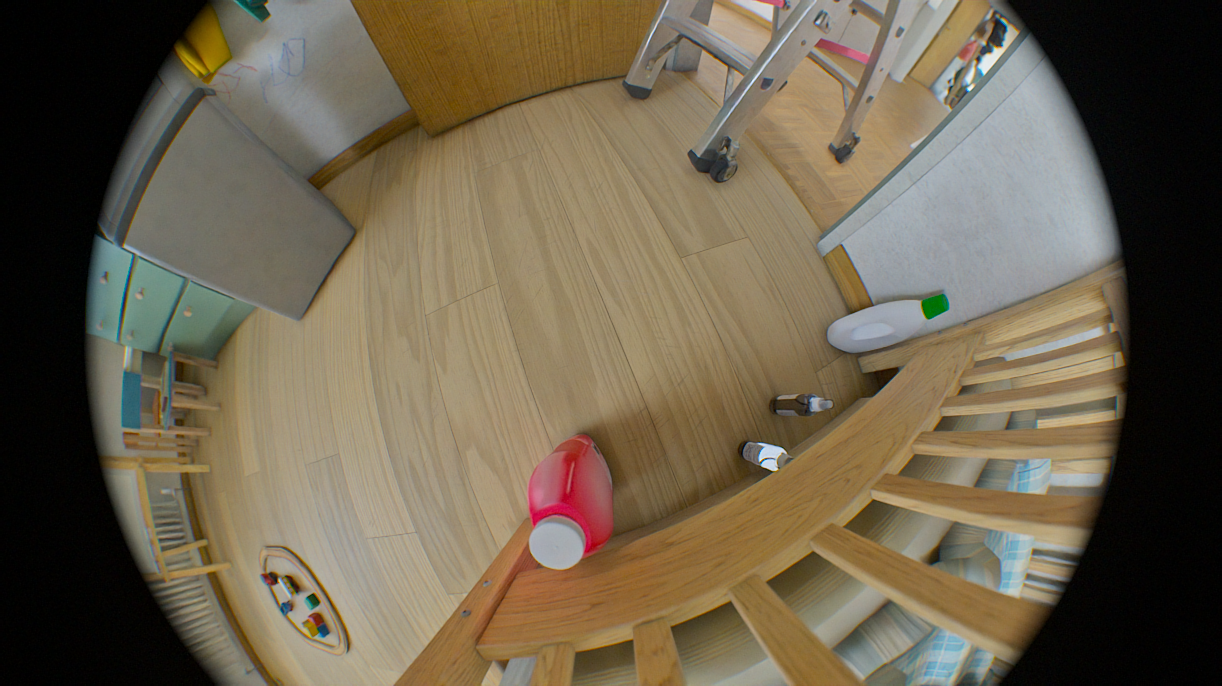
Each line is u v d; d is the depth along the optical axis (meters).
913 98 1.072
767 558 0.158
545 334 0.534
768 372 0.515
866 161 0.692
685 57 0.706
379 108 0.576
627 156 0.642
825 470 0.230
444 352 0.527
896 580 0.069
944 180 0.209
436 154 0.667
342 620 0.335
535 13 0.436
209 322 0.390
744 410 0.499
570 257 0.571
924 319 0.292
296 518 0.409
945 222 0.240
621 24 0.539
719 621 0.141
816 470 0.241
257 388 0.496
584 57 0.630
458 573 0.418
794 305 0.548
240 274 0.300
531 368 0.519
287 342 0.533
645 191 0.613
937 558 0.102
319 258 0.515
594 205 0.603
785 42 0.268
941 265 0.277
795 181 0.637
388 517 0.440
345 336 0.536
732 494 0.398
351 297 0.560
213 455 0.408
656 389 0.510
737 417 0.496
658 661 0.102
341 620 0.334
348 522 0.427
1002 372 0.114
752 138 0.672
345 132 0.569
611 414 0.500
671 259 0.570
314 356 0.523
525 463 0.479
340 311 0.552
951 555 0.083
